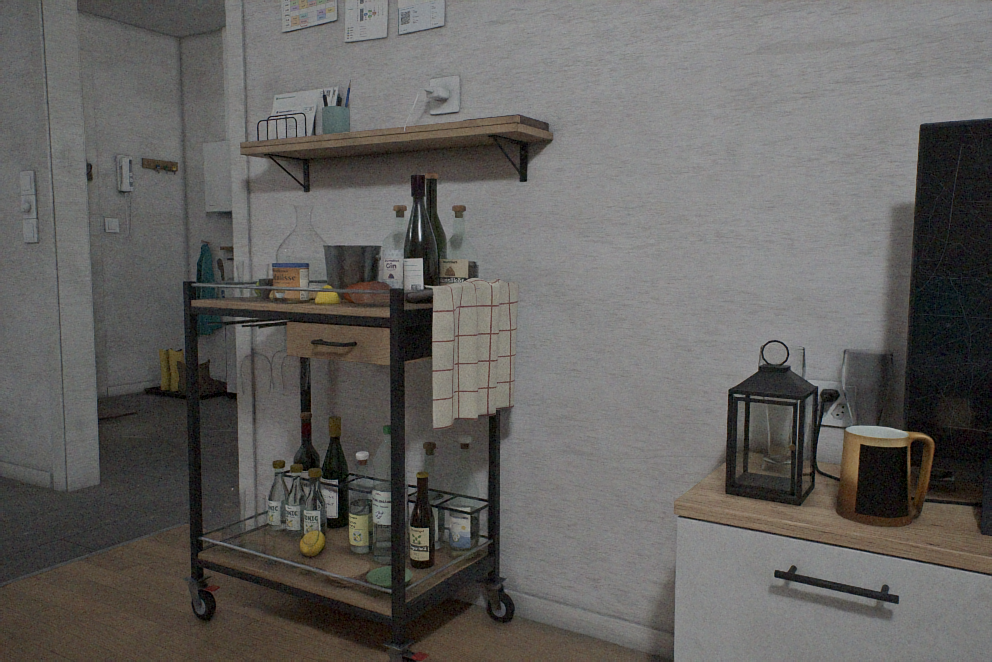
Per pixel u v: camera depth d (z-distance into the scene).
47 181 2.974
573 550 1.947
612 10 1.788
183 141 5.482
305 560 1.955
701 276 1.728
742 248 1.678
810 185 1.600
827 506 1.336
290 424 2.428
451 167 2.047
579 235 1.873
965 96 1.454
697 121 1.708
